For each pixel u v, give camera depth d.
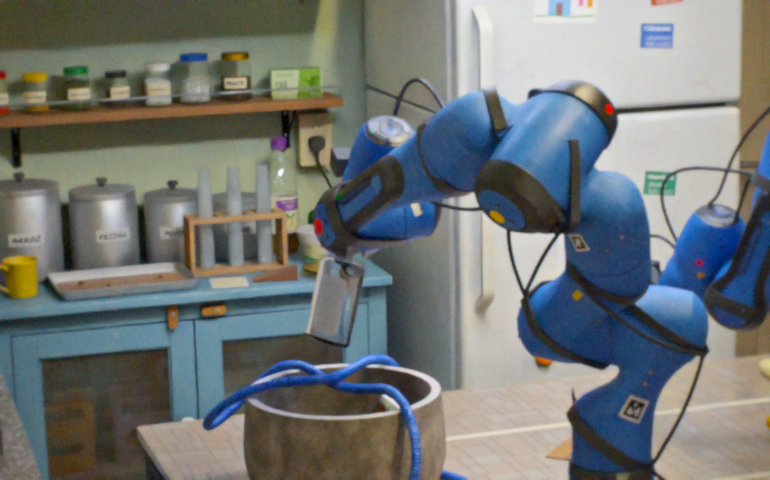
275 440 2.794
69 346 3.727
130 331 3.757
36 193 3.832
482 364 3.645
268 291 3.793
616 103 3.617
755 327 2.918
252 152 4.157
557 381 3.557
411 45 3.778
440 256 3.711
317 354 4.282
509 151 2.242
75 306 3.685
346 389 2.899
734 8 3.648
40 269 3.865
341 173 2.813
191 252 3.879
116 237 3.920
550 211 2.234
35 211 3.837
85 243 3.922
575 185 2.245
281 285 3.802
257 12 4.098
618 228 2.261
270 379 2.973
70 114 3.901
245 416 2.879
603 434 2.488
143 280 3.848
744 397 3.424
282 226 3.925
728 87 3.679
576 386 3.521
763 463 3.056
